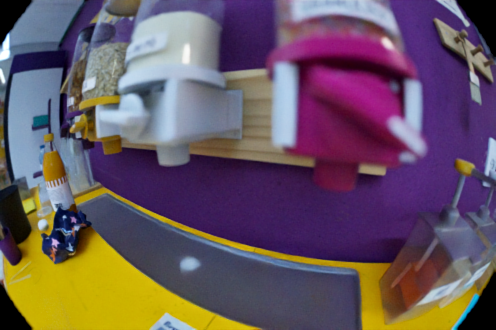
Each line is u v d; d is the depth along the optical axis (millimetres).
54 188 236
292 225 293
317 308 160
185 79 128
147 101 141
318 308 160
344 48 58
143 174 421
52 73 550
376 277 188
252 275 237
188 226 402
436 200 167
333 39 59
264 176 288
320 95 62
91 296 123
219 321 149
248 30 226
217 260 269
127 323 108
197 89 147
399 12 103
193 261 261
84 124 177
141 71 111
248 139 260
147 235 314
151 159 390
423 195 181
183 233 334
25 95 360
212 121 181
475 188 102
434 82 125
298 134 101
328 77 52
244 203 318
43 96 547
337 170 115
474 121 85
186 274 229
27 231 142
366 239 243
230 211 336
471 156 106
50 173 225
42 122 464
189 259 264
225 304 178
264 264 262
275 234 312
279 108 98
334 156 97
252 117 249
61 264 146
